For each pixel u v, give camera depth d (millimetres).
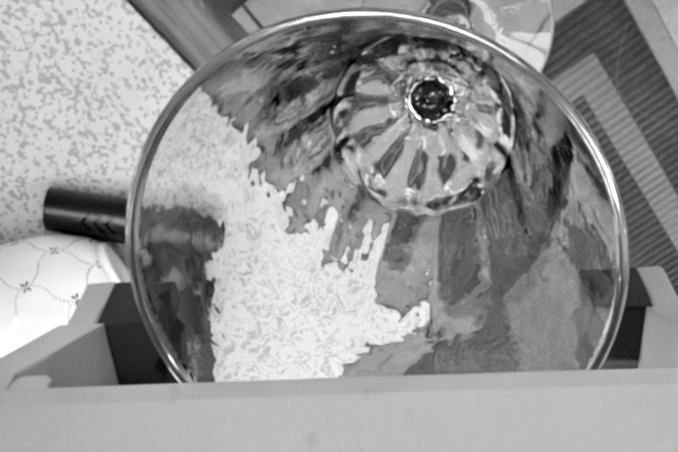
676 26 1231
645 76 1269
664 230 1426
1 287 447
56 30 439
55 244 463
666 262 1463
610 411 122
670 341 159
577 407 123
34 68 448
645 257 1452
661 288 167
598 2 1196
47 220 474
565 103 131
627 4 1200
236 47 129
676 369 131
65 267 457
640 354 167
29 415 121
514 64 128
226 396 124
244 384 128
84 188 490
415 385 127
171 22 445
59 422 120
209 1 449
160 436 118
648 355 165
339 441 117
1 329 446
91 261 465
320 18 126
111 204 477
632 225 1413
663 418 121
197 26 448
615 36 1228
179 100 133
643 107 1297
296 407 123
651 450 116
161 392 126
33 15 433
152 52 453
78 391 127
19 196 487
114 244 513
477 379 129
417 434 118
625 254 142
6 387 140
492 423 120
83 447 116
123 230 481
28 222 497
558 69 1245
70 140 473
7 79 449
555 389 126
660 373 130
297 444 117
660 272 171
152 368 163
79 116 466
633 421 121
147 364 163
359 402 123
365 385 127
